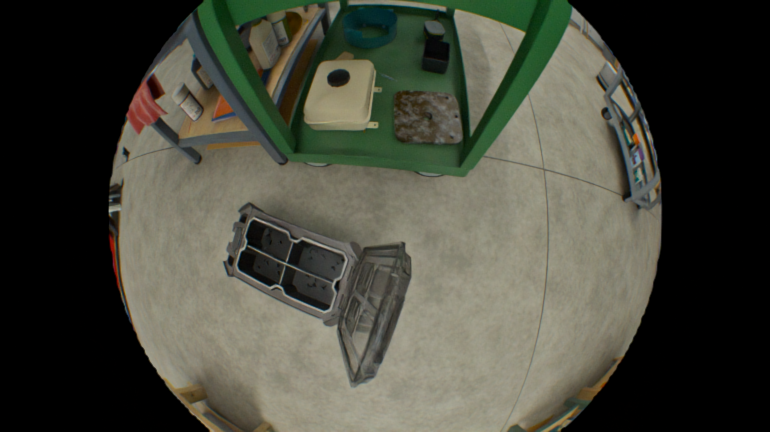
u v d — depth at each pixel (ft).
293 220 2.655
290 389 2.223
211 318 2.372
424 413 2.175
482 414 2.129
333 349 2.366
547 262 2.560
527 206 2.706
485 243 2.614
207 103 2.247
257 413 2.064
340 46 2.598
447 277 2.540
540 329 2.381
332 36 2.651
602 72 2.959
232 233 2.614
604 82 3.136
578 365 2.169
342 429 2.098
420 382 2.283
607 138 3.033
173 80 3.413
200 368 2.150
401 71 2.492
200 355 2.215
